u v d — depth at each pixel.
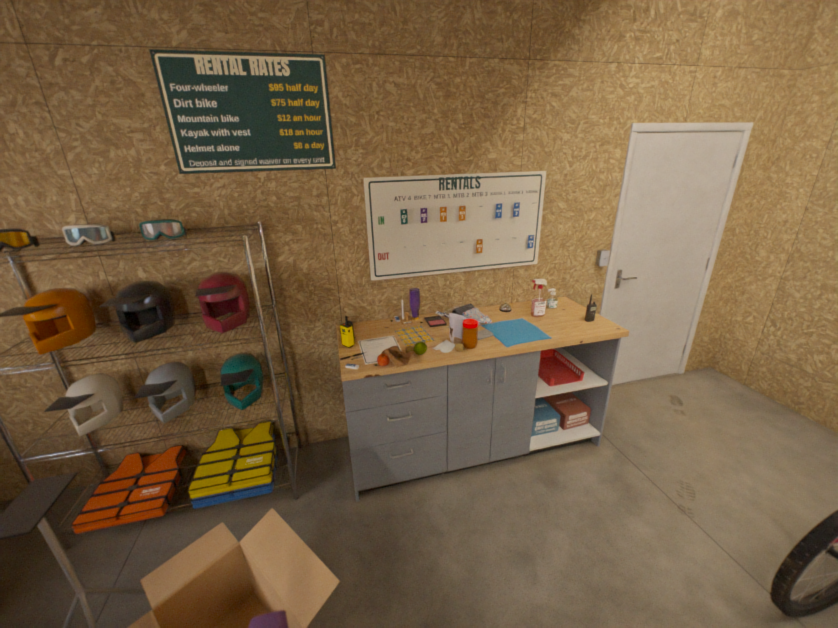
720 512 2.016
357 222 2.159
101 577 1.787
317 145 1.963
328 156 1.995
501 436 2.222
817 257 2.553
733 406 2.858
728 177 2.698
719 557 1.791
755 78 2.465
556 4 2.009
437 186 2.181
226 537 1.609
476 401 2.078
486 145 2.185
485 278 2.497
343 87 1.902
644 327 3.020
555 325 2.234
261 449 2.188
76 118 1.685
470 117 2.107
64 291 1.752
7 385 2.006
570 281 2.676
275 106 1.855
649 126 2.384
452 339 2.055
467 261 2.399
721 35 2.301
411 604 1.641
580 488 2.192
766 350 2.926
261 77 1.799
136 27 1.627
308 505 2.138
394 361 1.796
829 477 2.208
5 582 1.776
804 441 2.489
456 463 2.209
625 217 2.601
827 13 2.363
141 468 2.173
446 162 2.163
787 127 2.635
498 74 2.063
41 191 1.748
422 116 2.043
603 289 2.776
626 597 1.641
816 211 2.531
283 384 2.407
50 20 1.553
